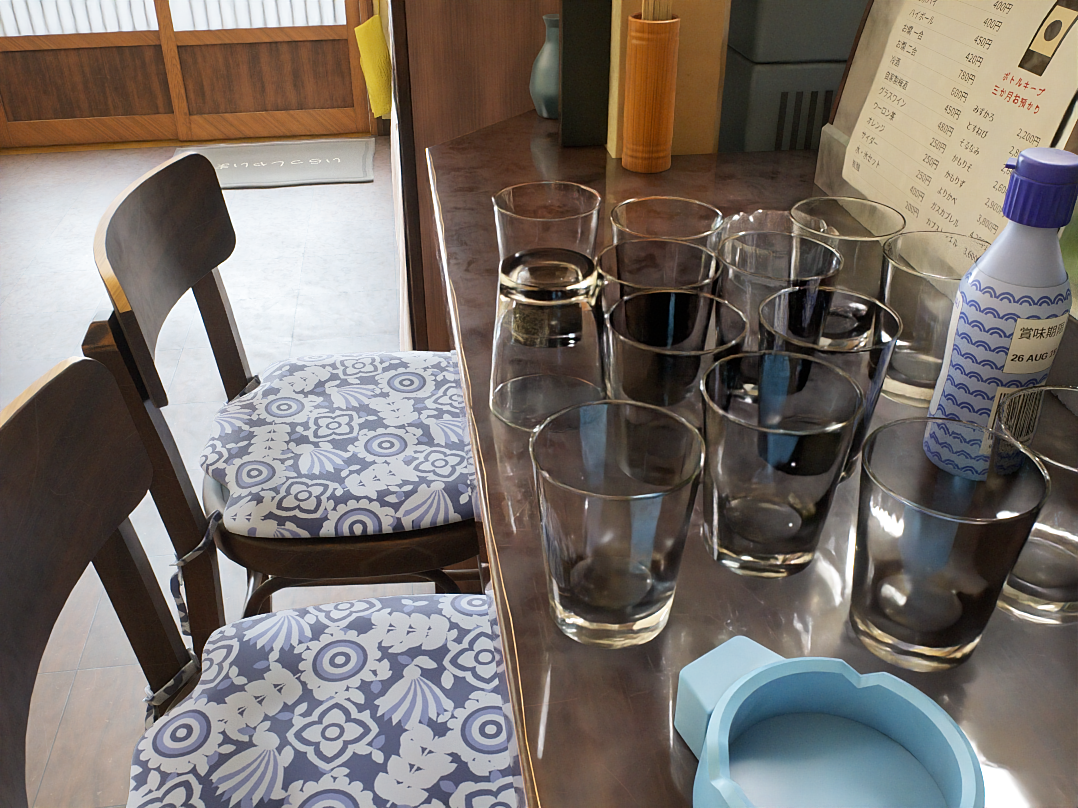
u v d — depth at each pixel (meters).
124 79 4.286
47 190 3.903
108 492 0.817
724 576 0.572
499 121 1.463
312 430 1.222
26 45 4.148
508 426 0.706
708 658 0.468
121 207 1.074
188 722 0.839
